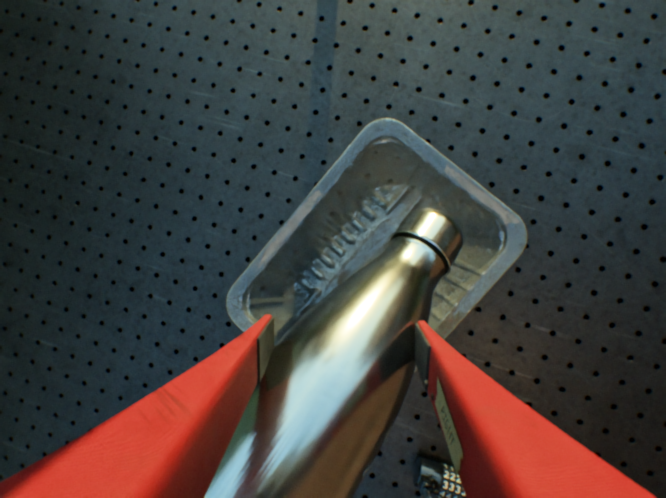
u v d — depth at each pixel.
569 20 0.351
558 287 0.349
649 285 0.339
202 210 0.399
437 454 0.362
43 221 0.426
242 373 0.126
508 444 0.082
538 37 0.355
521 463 0.076
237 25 0.397
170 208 0.404
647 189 0.340
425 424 0.364
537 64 0.355
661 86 0.340
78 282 0.418
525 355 0.352
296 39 0.388
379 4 0.376
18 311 0.428
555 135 0.352
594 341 0.344
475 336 0.359
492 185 0.366
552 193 0.351
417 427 0.365
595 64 0.348
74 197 0.420
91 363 0.420
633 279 0.340
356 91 0.378
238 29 0.397
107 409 0.411
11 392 0.428
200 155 0.400
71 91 0.425
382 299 0.171
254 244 0.391
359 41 0.379
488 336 0.357
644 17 0.342
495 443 0.083
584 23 0.350
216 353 0.128
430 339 0.147
